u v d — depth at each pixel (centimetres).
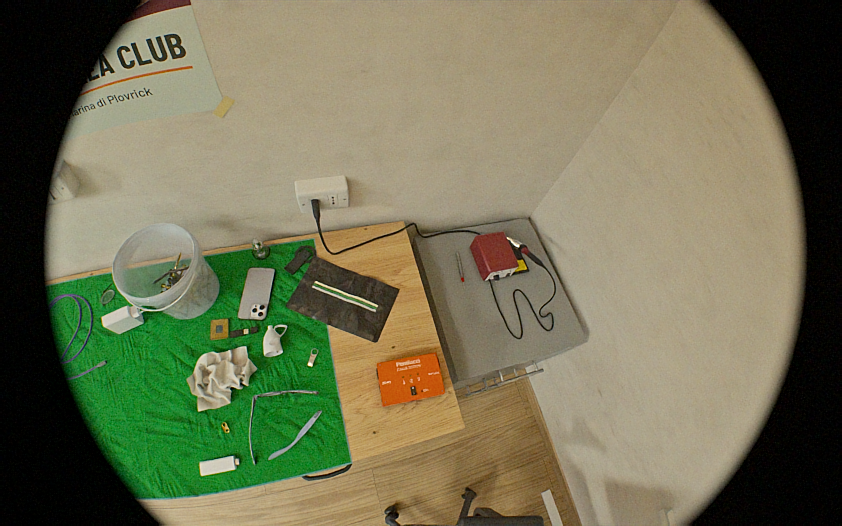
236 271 87.9
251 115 60.5
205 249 92.9
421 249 111.9
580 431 121.7
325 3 47.0
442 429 77.1
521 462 142.4
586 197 101.2
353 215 99.0
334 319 85.7
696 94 62.3
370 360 82.4
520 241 119.9
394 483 131.5
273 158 71.5
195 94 53.0
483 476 137.5
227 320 80.8
